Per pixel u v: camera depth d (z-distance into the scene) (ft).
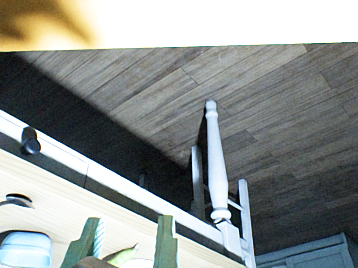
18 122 2.098
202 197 5.131
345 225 8.310
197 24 1.355
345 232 8.643
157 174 6.360
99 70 4.406
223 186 3.920
